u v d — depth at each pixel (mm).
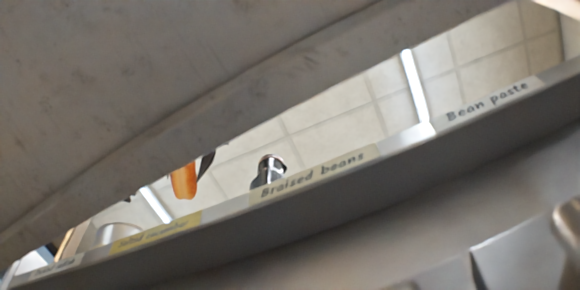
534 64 2252
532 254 192
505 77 2306
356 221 361
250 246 379
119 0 284
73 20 288
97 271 401
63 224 357
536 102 306
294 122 2443
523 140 327
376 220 350
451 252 281
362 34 271
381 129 2488
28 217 372
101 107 333
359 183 344
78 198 339
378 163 334
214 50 312
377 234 336
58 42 297
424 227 316
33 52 298
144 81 322
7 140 345
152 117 341
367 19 268
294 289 324
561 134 312
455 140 325
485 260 209
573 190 257
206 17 297
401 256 303
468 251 274
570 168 276
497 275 195
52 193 383
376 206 359
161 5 289
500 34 2150
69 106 330
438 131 323
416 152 329
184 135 308
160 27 299
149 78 321
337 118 2435
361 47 276
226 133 309
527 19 2086
